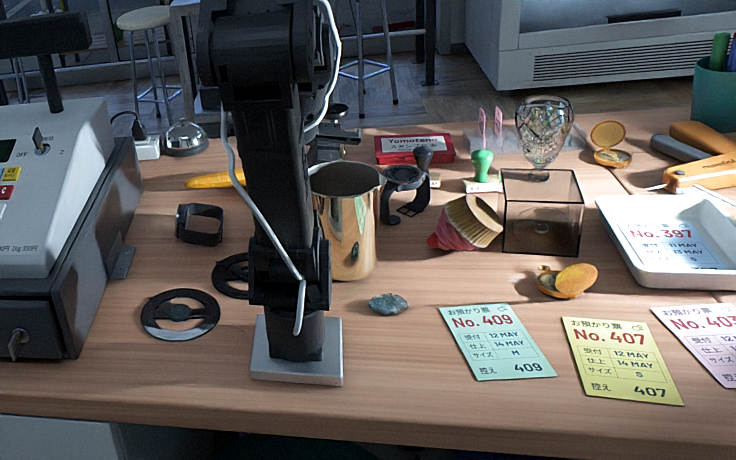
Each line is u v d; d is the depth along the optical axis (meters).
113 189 0.979
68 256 0.818
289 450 1.020
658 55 2.773
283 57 0.510
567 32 2.827
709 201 0.782
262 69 0.521
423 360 0.694
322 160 0.881
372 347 0.725
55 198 0.844
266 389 0.703
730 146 0.875
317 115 0.833
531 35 2.871
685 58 2.751
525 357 0.669
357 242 0.793
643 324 0.675
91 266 0.868
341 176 0.846
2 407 0.792
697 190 0.837
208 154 1.217
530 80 2.953
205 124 3.514
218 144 1.245
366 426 0.651
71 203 0.870
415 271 0.820
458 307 0.749
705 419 0.574
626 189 0.879
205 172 1.158
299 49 0.506
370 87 3.502
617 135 0.943
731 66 0.906
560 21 3.000
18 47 0.972
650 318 0.682
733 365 0.613
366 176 0.823
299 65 0.511
